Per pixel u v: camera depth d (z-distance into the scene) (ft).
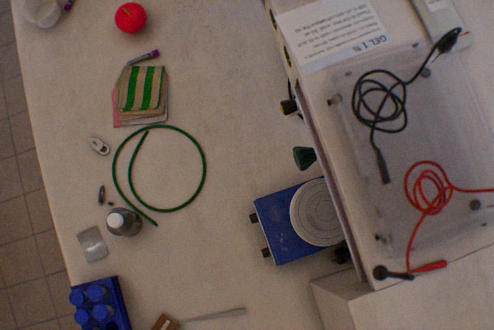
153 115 3.710
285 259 3.374
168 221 3.634
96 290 3.172
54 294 6.414
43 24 3.803
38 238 6.541
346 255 3.485
